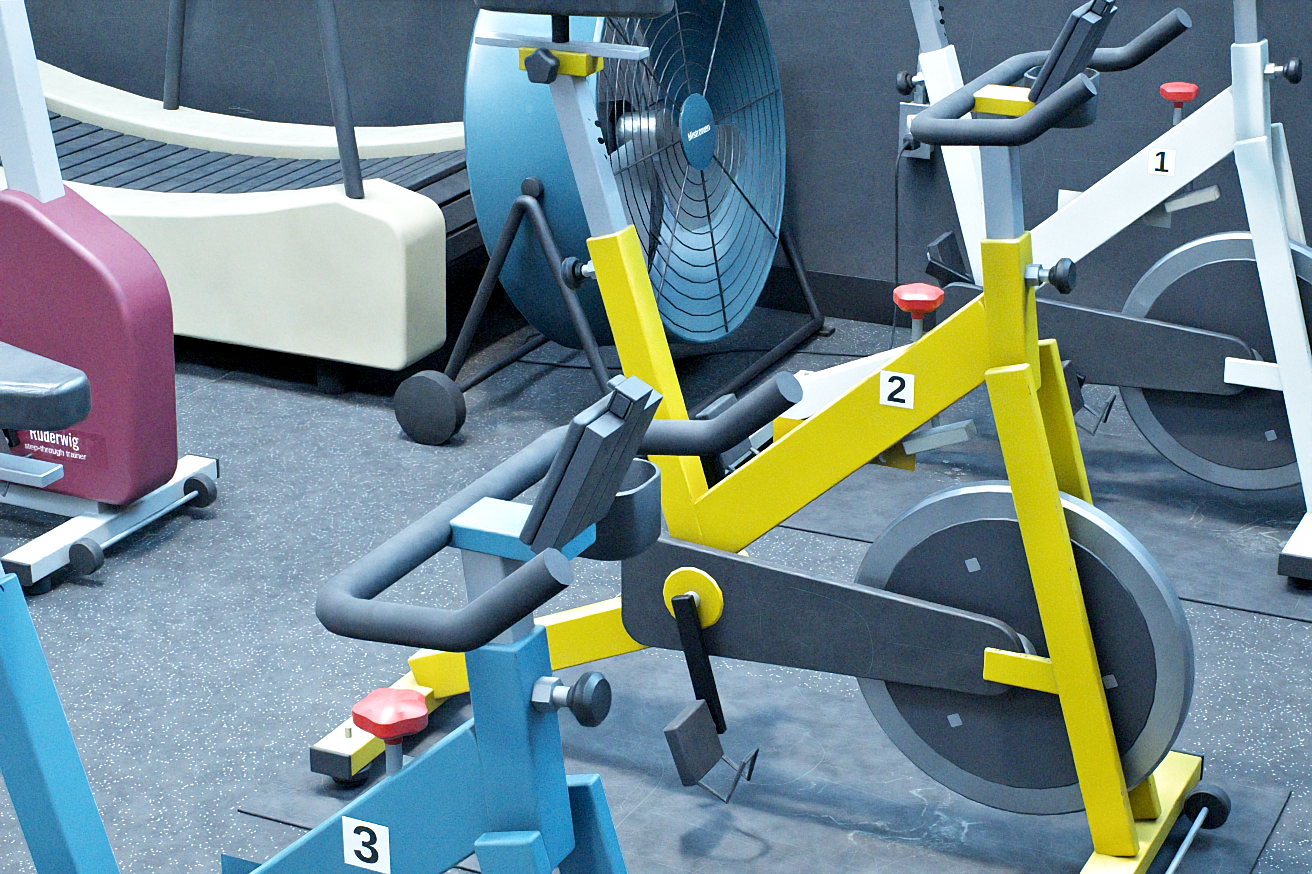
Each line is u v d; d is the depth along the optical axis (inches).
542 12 123.85
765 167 206.06
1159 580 121.41
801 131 211.66
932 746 129.85
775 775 138.93
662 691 148.66
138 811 135.82
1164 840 132.11
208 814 135.49
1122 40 196.88
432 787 80.32
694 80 191.17
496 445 187.46
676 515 131.77
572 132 127.35
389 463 184.09
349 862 82.95
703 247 206.63
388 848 81.98
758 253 203.79
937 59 169.53
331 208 189.68
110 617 159.17
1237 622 157.82
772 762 140.35
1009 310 119.61
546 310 187.73
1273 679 150.28
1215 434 169.85
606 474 74.48
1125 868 124.13
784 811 135.15
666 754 141.28
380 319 191.04
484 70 181.64
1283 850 131.48
